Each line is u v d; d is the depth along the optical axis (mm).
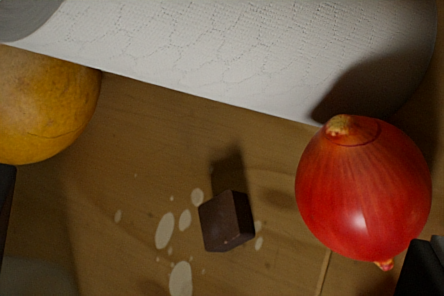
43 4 417
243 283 631
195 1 441
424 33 547
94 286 738
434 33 554
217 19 453
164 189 699
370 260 521
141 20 432
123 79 751
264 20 469
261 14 467
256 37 472
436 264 91
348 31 507
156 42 447
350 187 492
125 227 723
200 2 443
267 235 622
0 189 86
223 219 630
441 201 536
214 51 467
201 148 678
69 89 712
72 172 780
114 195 738
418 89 558
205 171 671
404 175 495
